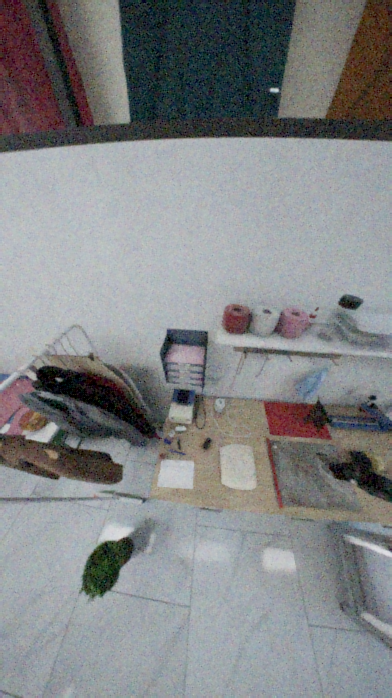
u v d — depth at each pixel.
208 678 0.748
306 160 0.372
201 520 1.220
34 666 0.760
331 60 0.443
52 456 0.453
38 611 0.887
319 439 1.016
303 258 0.534
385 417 0.965
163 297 0.709
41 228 0.545
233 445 0.999
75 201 0.481
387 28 0.348
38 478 1.397
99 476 0.590
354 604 0.840
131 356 1.043
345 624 0.856
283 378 1.043
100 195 0.466
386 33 0.352
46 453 0.451
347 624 0.856
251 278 0.607
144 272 0.634
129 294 0.714
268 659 0.785
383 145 0.337
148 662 0.780
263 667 0.768
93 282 0.686
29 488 1.340
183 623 0.872
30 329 0.957
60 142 0.396
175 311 0.757
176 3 0.361
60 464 0.455
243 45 0.397
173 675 0.754
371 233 0.457
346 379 0.983
